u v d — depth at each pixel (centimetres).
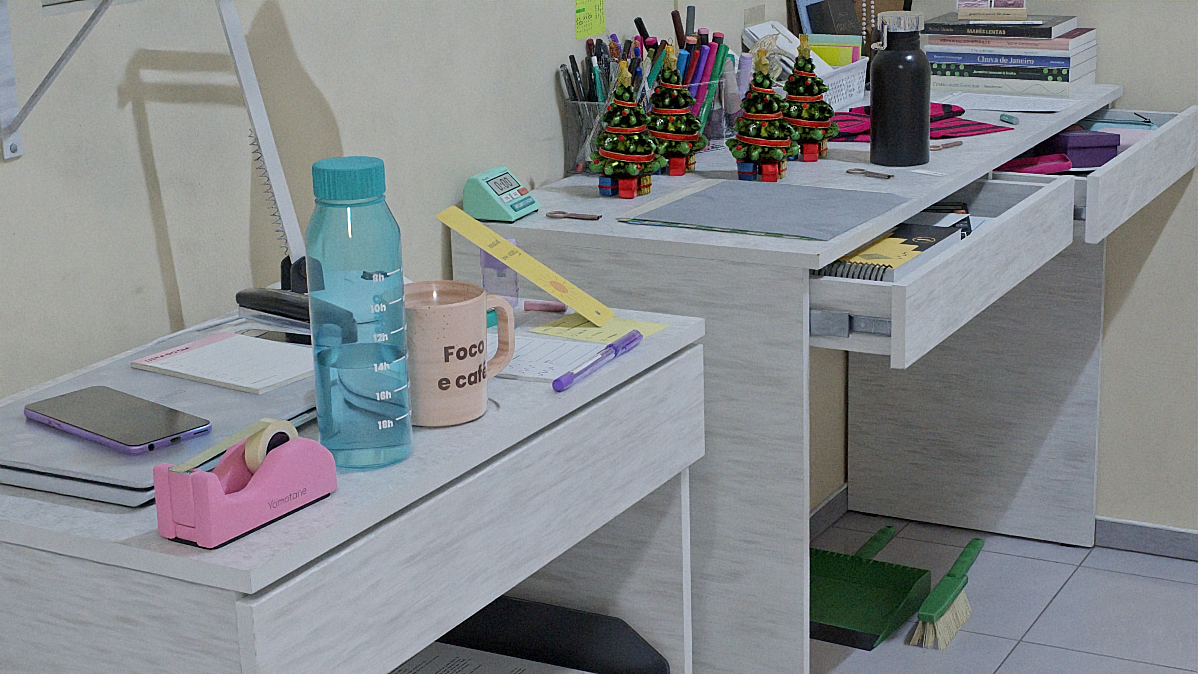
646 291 210.9
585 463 161.0
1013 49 293.0
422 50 214.3
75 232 170.5
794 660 213.6
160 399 151.9
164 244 180.9
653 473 172.3
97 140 171.7
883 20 240.3
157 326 181.2
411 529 139.3
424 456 143.5
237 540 128.5
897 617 293.8
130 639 130.7
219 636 126.6
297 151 196.8
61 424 144.6
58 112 167.2
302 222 198.8
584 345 169.1
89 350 173.6
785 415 206.5
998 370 321.1
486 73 226.1
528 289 218.1
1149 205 305.0
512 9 229.6
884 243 216.9
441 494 142.7
